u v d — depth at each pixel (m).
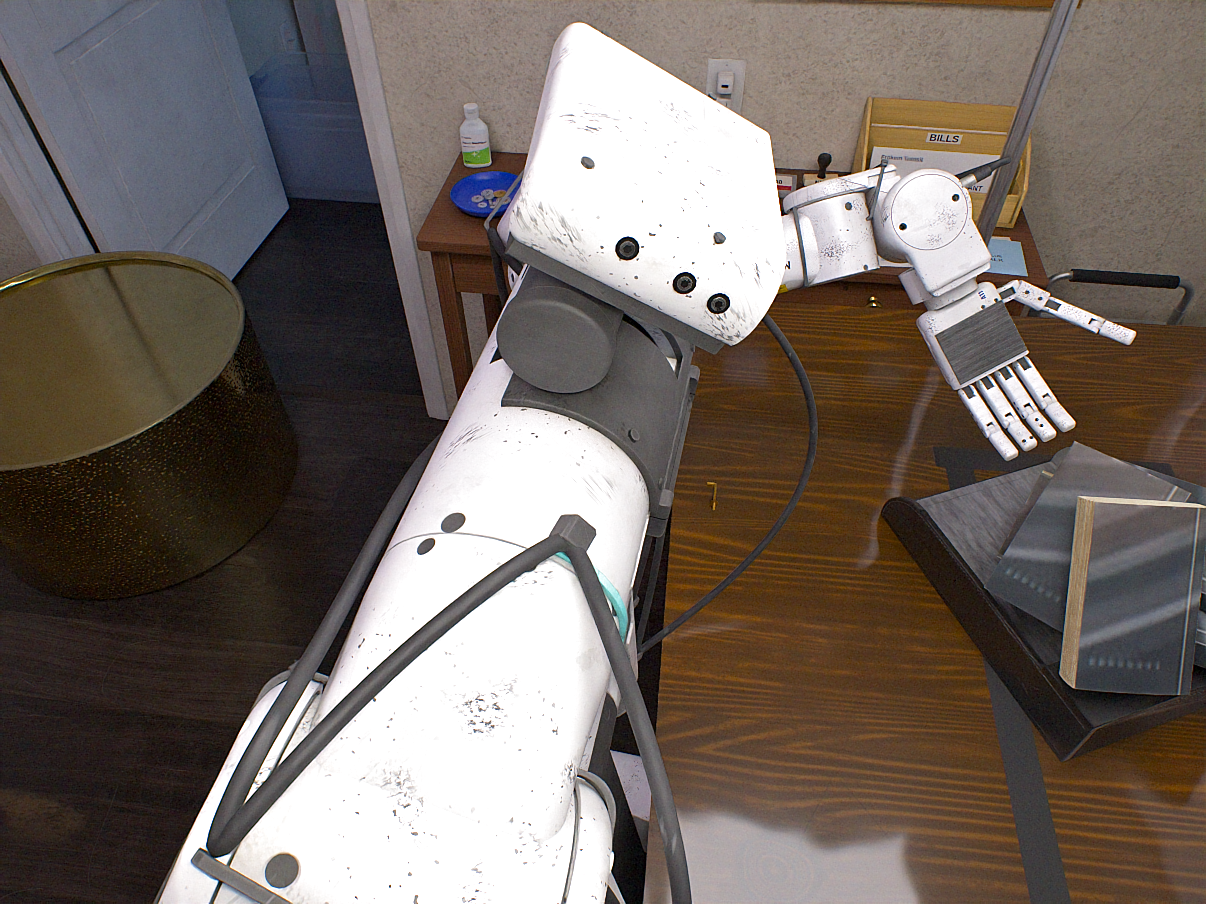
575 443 0.350
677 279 0.294
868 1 1.462
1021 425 0.849
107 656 1.872
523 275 0.452
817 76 1.564
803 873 0.783
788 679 0.917
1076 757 0.854
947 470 1.118
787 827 0.812
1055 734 0.848
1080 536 0.798
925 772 0.846
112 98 2.192
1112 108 1.532
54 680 1.834
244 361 1.918
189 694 1.807
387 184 1.844
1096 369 1.249
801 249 0.841
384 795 0.284
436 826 0.283
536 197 0.276
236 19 2.975
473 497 0.326
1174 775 0.840
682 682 0.916
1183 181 1.608
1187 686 0.790
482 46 1.612
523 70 1.634
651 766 0.291
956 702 0.896
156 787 1.672
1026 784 0.836
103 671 1.847
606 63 0.325
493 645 0.297
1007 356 0.853
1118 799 0.825
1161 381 1.229
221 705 1.789
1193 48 1.443
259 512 2.077
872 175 0.825
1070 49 1.471
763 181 0.334
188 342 1.919
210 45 2.565
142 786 1.674
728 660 0.933
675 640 0.951
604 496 0.345
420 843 0.277
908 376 1.244
